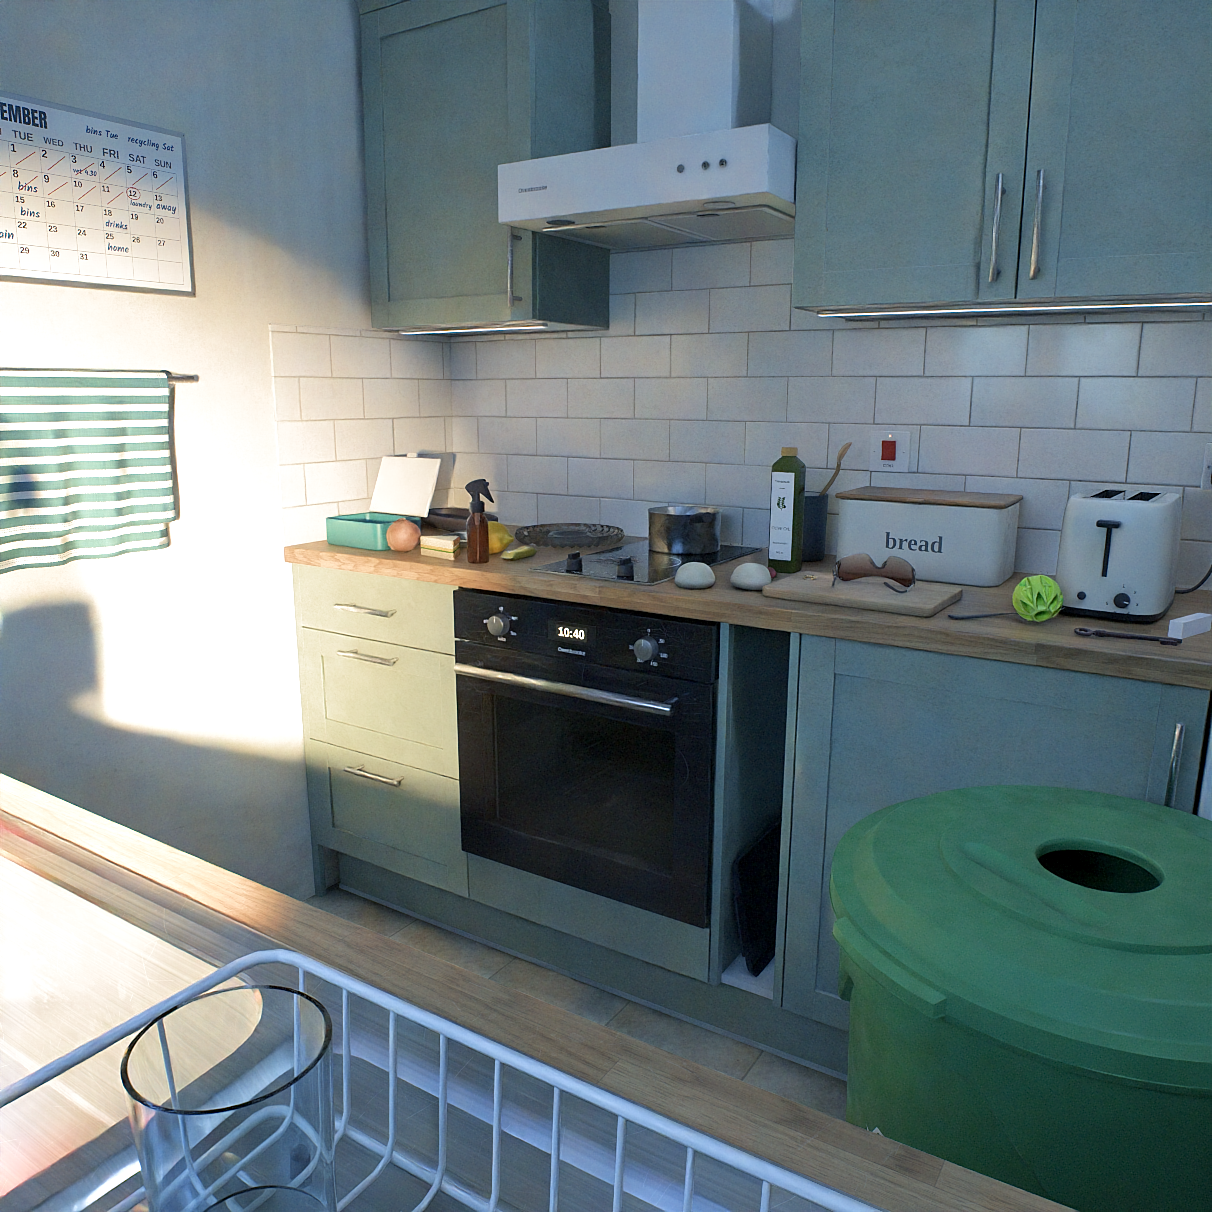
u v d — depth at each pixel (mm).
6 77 1626
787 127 2057
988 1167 926
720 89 1916
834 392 2099
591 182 1841
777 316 2137
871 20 1636
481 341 2588
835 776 1636
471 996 565
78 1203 414
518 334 2519
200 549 2073
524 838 2006
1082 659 1366
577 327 2345
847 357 2070
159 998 632
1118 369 1797
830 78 1684
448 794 2135
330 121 2224
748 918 1858
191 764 2115
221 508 2105
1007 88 1538
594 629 1814
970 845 1114
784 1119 467
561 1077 364
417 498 2299
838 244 1738
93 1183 423
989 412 1935
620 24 2219
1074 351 1832
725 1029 1924
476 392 2628
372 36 2212
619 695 1744
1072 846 1129
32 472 1676
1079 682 1393
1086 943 921
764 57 2012
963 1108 936
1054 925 938
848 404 2087
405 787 2206
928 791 1553
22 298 1699
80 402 1735
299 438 2252
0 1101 348
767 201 1742
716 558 2066
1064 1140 859
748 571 1748
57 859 721
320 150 2210
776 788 1981
